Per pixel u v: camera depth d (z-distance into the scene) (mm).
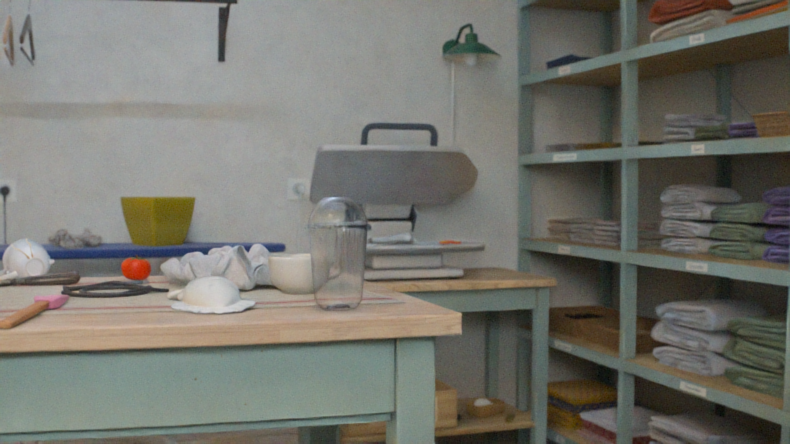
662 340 2936
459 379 3788
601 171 3890
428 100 3698
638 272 3714
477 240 3787
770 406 2313
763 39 2558
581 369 3961
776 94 2892
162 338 1222
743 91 3054
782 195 2435
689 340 2807
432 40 3693
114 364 1242
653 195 3603
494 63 3779
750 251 2570
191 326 1234
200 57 3417
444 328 1345
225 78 3450
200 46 3416
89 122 3303
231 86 3458
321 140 3573
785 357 2373
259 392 1306
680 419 2988
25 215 3246
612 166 3888
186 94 3408
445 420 3268
